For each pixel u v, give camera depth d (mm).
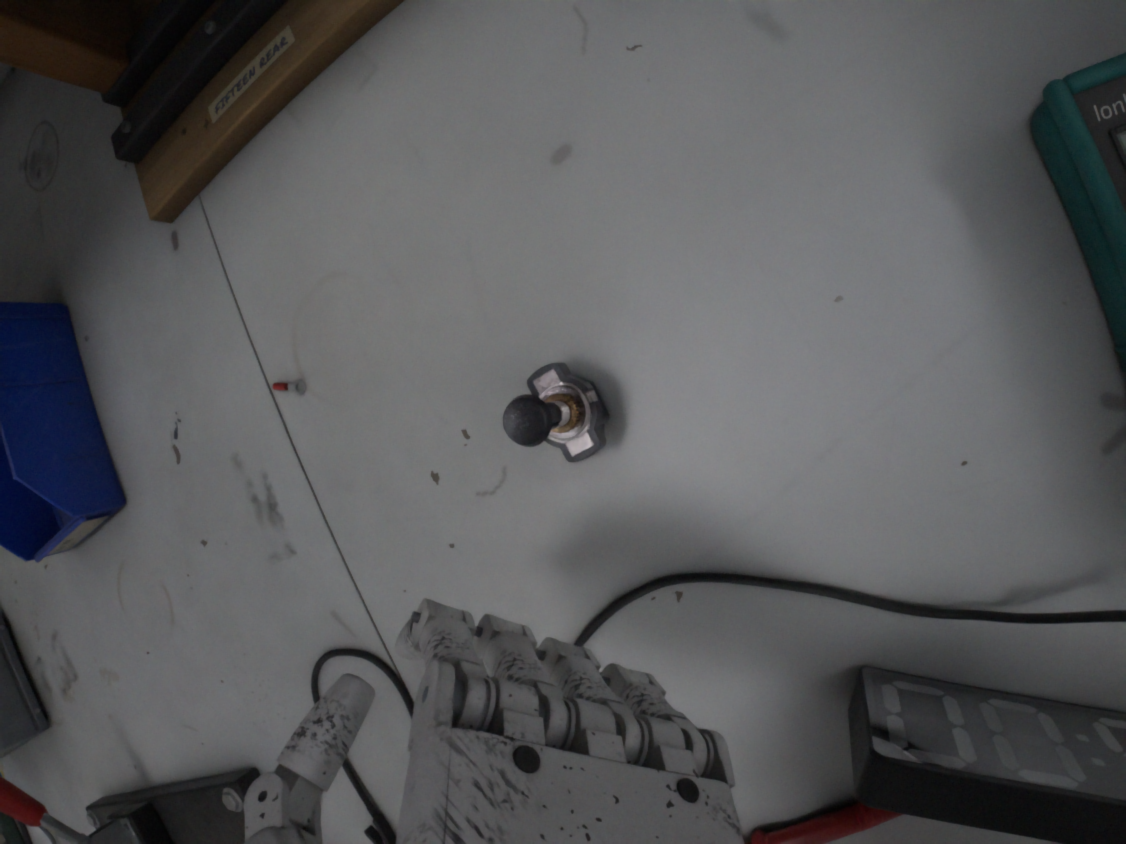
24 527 404
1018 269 205
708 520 257
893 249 221
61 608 460
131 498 397
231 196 334
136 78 325
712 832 124
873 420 230
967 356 215
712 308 248
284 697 361
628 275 258
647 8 242
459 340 290
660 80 244
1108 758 172
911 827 237
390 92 290
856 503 236
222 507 361
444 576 307
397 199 294
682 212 248
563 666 175
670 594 267
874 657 238
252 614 362
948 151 209
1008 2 191
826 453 238
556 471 279
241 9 277
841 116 221
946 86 205
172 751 420
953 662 227
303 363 325
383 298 302
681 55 240
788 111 228
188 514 374
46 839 565
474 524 297
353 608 331
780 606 250
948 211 212
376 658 326
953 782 170
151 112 308
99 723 462
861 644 240
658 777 131
